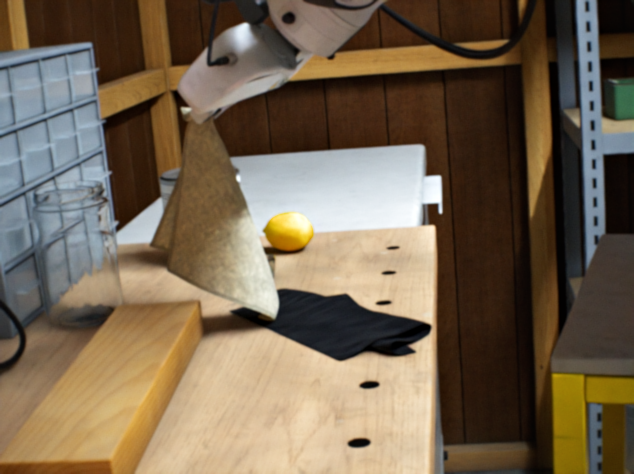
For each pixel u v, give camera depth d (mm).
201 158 1073
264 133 2531
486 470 2624
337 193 1932
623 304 1093
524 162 2480
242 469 776
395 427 827
